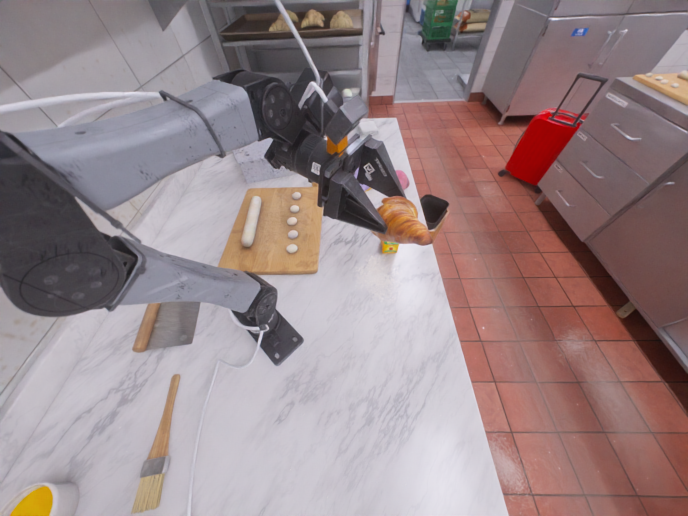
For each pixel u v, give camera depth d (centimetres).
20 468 39.8
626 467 100.0
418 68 402.3
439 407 43.0
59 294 18.6
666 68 288.1
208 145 23.2
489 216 189.9
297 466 38.8
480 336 134.2
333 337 51.1
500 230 180.8
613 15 199.3
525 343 131.1
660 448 103.3
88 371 48.6
